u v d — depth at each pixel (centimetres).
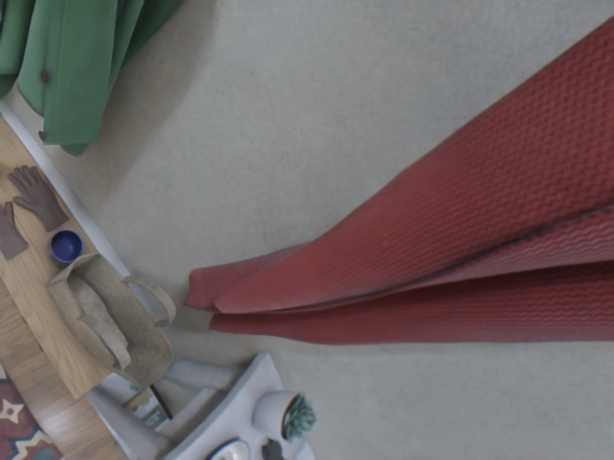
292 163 17.3
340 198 12.1
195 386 34.3
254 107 19.8
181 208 37.4
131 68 34.6
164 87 30.8
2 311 98.7
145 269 55.0
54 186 75.0
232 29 17.9
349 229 7.7
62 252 65.0
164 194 40.2
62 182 75.6
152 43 28.8
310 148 14.7
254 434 15.9
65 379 50.2
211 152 28.0
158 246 47.2
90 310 57.6
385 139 6.2
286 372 19.6
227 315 28.3
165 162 37.1
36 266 64.0
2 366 87.7
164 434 26.3
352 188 10.5
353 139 9.5
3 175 76.6
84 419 75.5
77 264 53.2
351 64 7.5
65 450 68.6
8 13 26.9
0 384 83.3
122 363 29.9
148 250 51.1
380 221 5.1
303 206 17.0
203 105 26.3
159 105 33.2
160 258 47.9
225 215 29.1
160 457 20.6
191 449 17.6
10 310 98.9
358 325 6.8
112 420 38.2
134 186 47.3
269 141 19.4
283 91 15.7
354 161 9.9
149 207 45.5
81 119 33.4
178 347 51.4
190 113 28.7
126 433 31.4
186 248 39.4
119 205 55.2
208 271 31.3
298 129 15.5
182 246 40.3
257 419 16.4
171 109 31.5
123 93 38.9
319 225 15.1
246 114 21.1
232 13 16.9
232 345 32.6
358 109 8.3
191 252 38.4
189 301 32.9
